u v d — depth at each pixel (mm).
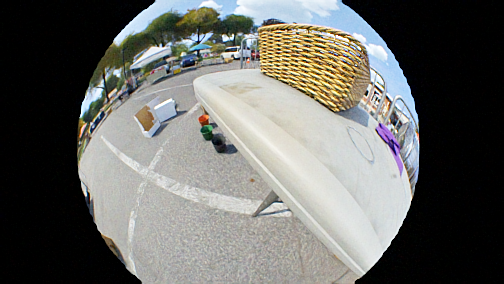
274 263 389
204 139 1089
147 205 537
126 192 516
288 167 65
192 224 550
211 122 1286
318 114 109
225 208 667
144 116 995
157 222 474
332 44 56
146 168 772
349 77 71
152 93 2597
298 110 108
